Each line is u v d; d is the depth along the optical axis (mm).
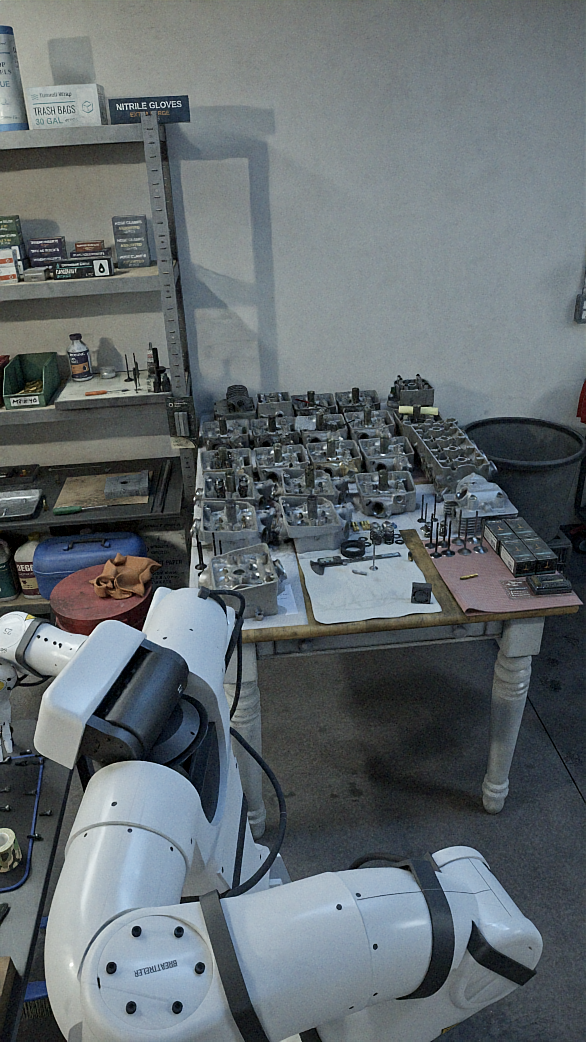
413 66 2388
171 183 2492
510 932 524
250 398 2820
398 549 1886
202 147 2448
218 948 461
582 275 2777
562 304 2824
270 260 2647
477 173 2568
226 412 2683
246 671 1677
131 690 633
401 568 1803
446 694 2488
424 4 2304
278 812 2075
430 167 2545
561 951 1675
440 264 2709
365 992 475
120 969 448
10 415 2461
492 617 1631
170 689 653
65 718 591
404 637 1714
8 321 2659
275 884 856
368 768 2209
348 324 2786
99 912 485
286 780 2179
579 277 2779
